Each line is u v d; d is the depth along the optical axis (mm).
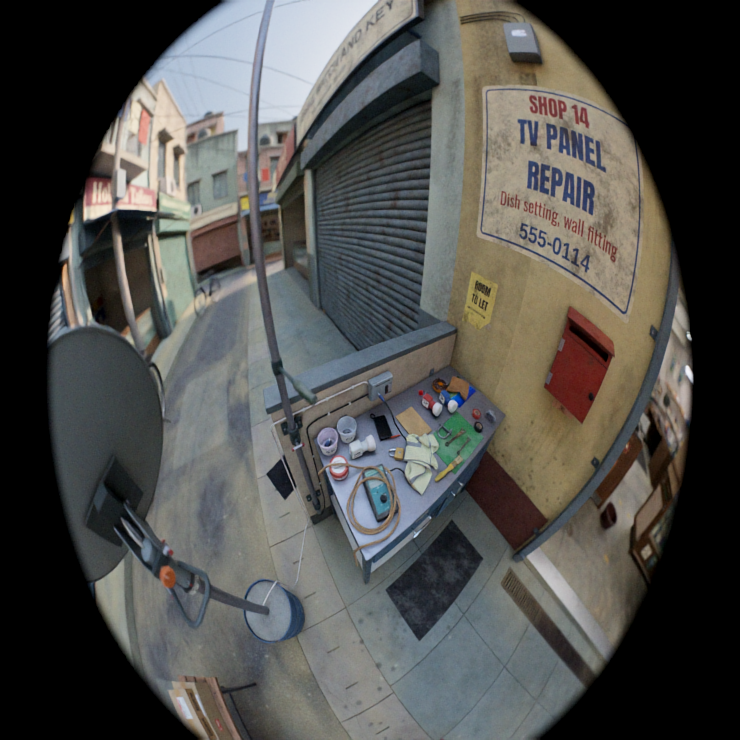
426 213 1316
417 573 1097
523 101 326
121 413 173
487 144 647
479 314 1106
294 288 5666
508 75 284
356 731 309
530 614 660
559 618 491
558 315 648
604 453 451
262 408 2165
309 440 929
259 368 2727
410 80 673
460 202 967
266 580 768
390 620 882
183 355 3043
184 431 1756
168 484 1233
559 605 571
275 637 563
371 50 630
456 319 1284
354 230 2312
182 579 237
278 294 5321
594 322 464
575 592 550
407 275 1719
